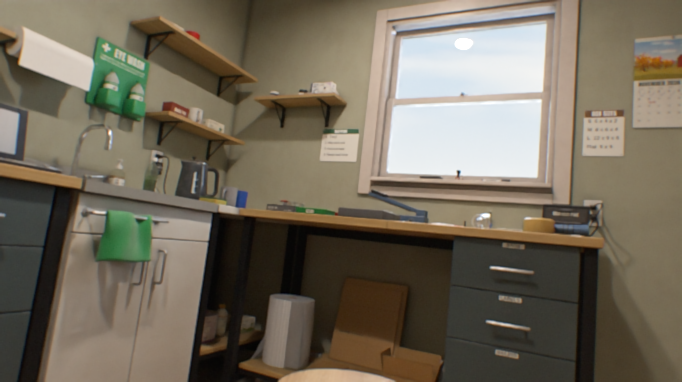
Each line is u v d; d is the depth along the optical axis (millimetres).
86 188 1317
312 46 2708
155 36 2246
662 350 1728
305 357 1975
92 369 1386
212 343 2076
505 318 1452
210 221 1843
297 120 2666
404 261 2236
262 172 2717
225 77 2736
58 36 1843
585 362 1340
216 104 2733
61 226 1284
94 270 1376
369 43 2535
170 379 1683
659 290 1763
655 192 1822
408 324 2176
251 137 2800
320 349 2358
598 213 1807
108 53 2040
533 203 2003
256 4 2968
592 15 2039
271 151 2713
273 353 1963
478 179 2182
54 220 1265
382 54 2468
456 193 2162
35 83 1769
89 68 1837
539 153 2079
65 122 1887
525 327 1386
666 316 1740
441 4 2361
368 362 2109
